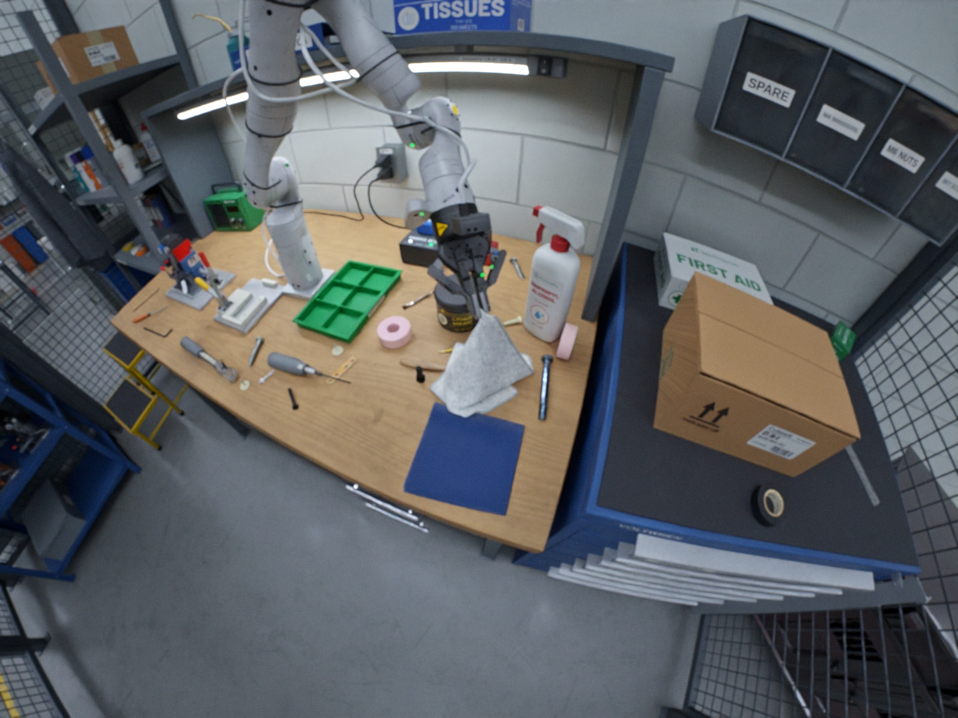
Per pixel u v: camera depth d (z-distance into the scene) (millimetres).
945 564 346
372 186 964
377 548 1213
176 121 714
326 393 608
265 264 881
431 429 561
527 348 683
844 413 310
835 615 542
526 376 629
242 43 268
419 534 1261
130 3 496
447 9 368
